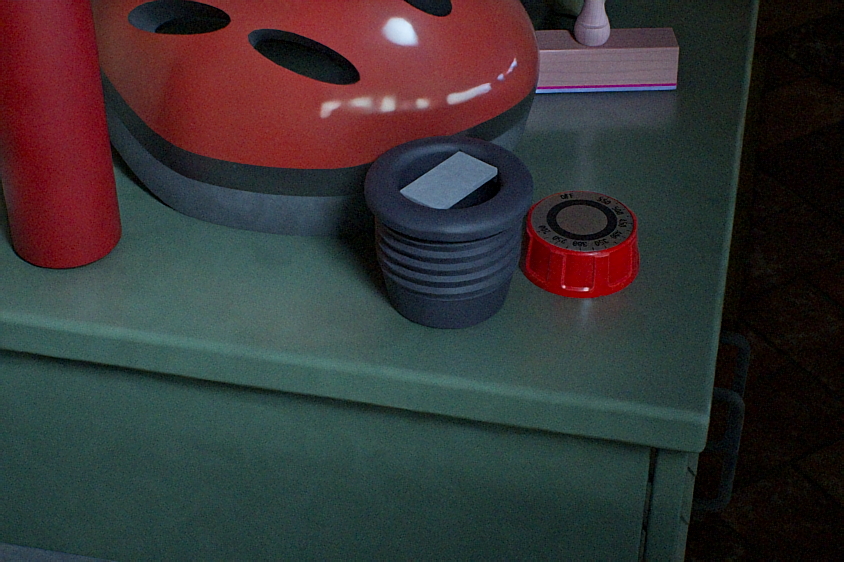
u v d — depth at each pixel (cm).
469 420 79.2
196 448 84.5
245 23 81.2
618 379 76.1
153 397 82.9
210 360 78.4
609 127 93.4
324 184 83.0
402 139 82.1
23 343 80.4
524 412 76.1
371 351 77.6
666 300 80.8
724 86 97.1
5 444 87.5
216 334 78.5
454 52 81.4
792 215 251.1
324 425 81.5
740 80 97.7
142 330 78.8
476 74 82.0
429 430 80.2
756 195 255.2
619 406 74.9
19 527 91.4
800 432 212.4
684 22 103.3
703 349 77.9
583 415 75.5
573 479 80.1
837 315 231.7
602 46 95.3
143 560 90.8
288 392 80.7
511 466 80.5
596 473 79.6
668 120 94.1
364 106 81.2
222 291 81.2
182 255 83.5
